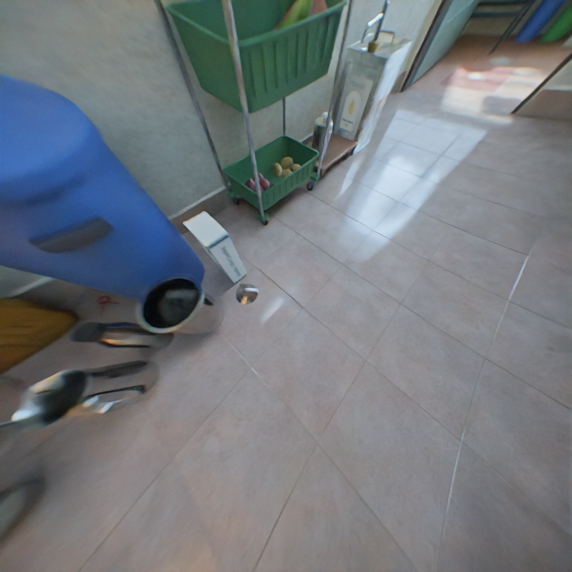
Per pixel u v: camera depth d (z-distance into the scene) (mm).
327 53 532
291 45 440
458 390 532
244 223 833
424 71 1580
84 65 412
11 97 309
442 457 466
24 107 300
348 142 1031
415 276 710
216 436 470
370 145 1167
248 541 401
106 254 353
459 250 773
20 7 360
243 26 532
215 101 593
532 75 1499
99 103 443
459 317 634
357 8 819
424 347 584
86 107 436
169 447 462
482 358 574
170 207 681
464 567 404
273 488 431
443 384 537
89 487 439
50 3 371
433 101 1419
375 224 843
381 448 467
